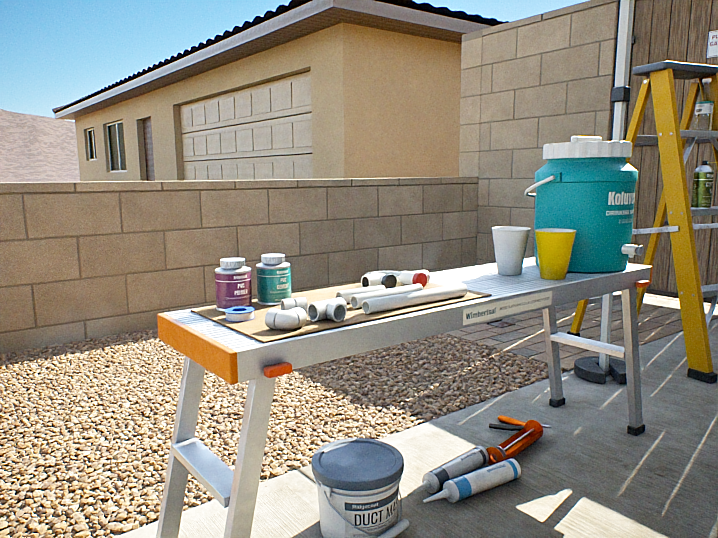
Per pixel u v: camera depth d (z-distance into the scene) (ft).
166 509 3.720
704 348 7.070
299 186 11.208
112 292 9.353
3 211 8.324
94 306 9.214
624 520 4.280
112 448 5.503
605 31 11.417
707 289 7.293
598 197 4.827
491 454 5.126
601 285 4.836
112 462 5.201
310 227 11.488
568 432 5.715
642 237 11.384
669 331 9.308
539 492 4.650
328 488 3.876
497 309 4.045
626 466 5.057
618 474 4.924
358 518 3.883
